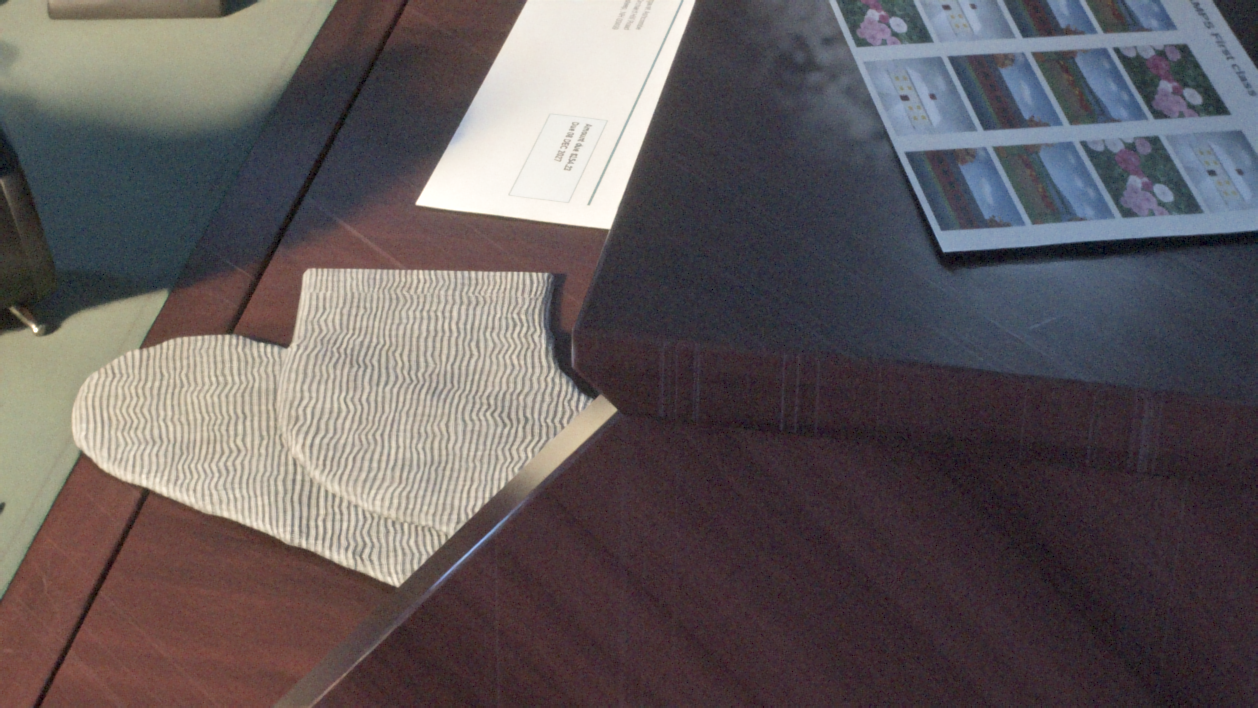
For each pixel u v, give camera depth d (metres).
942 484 0.650
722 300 0.651
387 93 1.342
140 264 1.229
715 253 0.665
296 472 1.111
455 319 1.194
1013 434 0.636
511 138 1.310
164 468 1.114
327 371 1.158
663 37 1.383
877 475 0.652
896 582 0.666
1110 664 0.667
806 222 0.676
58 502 1.104
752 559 0.669
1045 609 0.663
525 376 1.163
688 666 0.688
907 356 0.635
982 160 0.696
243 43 1.376
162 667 1.031
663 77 1.354
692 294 0.652
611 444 0.660
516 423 1.134
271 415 1.142
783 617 0.676
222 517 1.098
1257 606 0.653
